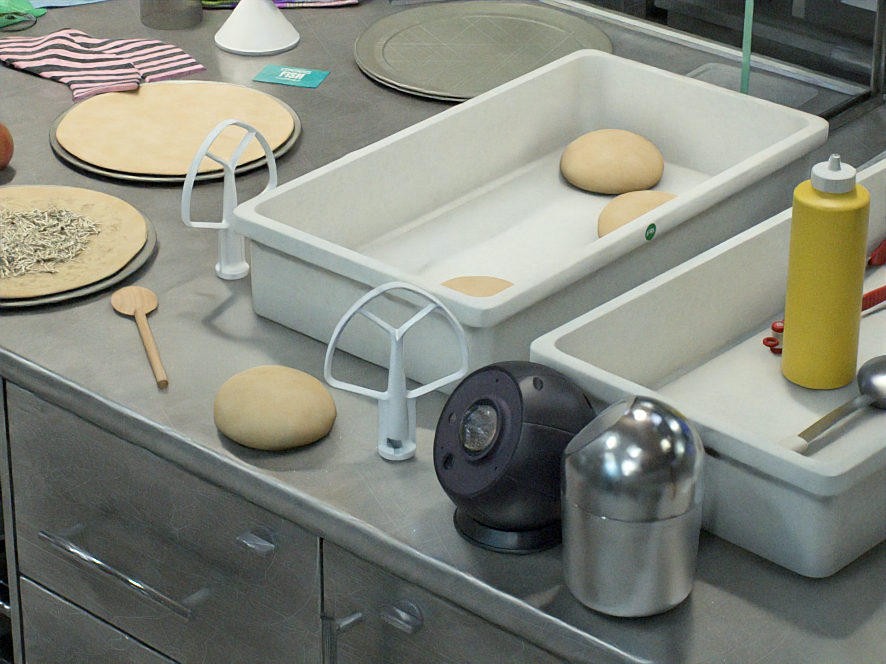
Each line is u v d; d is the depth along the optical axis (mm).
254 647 2527
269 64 3312
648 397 2157
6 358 2623
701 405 2487
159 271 2780
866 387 2503
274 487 2386
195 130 3103
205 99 3189
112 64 3296
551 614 2187
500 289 2605
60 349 2622
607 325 2432
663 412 2136
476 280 2620
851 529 2227
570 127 3037
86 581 2694
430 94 3197
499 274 2745
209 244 2839
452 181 2892
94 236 2838
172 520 2554
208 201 2941
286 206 2686
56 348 2624
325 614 2367
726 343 2592
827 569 2220
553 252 2791
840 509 2202
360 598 2388
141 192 2965
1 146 2988
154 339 2640
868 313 2656
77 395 2557
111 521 2628
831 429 2443
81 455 2628
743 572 2241
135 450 2560
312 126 3133
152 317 2684
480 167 2924
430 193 2867
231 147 3056
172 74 3274
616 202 2804
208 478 2451
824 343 2488
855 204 2434
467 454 2250
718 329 2575
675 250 2680
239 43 3347
